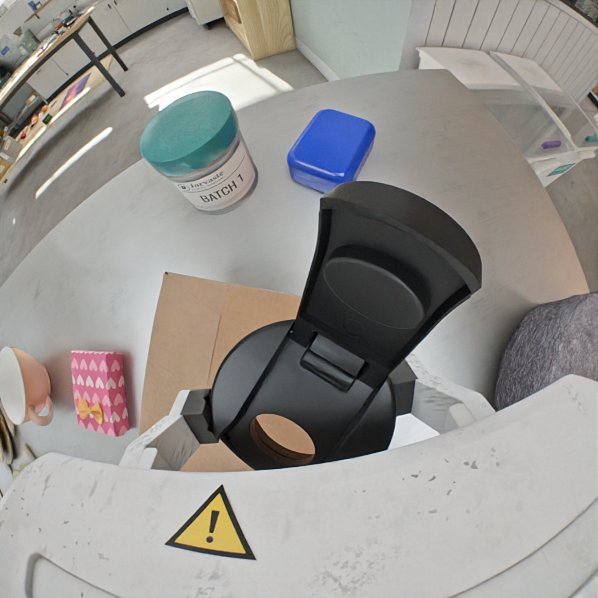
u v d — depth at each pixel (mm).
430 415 82
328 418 88
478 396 67
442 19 439
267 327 92
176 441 81
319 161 218
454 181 240
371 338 74
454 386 75
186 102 168
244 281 245
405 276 52
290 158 223
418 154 248
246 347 91
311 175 226
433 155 247
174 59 1510
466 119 251
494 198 234
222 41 1483
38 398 215
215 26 1567
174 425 81
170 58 1524
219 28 1547
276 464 88
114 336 252
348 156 216
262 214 253
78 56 1506
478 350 216
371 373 79
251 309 157
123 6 1202
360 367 85
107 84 1606
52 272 278
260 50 1298
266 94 1302
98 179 1353
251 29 1094
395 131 255
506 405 181
